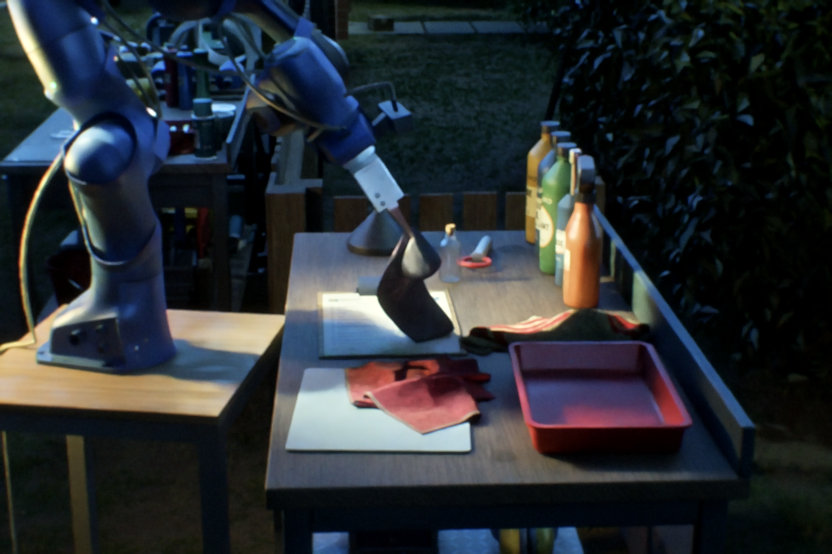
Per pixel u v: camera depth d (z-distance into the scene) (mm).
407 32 12404
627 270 2341
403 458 1750
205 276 4351
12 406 2043
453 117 8517
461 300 2360
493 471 1714
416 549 2692
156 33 7093
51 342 2199
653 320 2149
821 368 4086
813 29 3854
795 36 3838
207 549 2066
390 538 2683
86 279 4103
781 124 3798
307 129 2024
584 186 2267
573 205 2367
